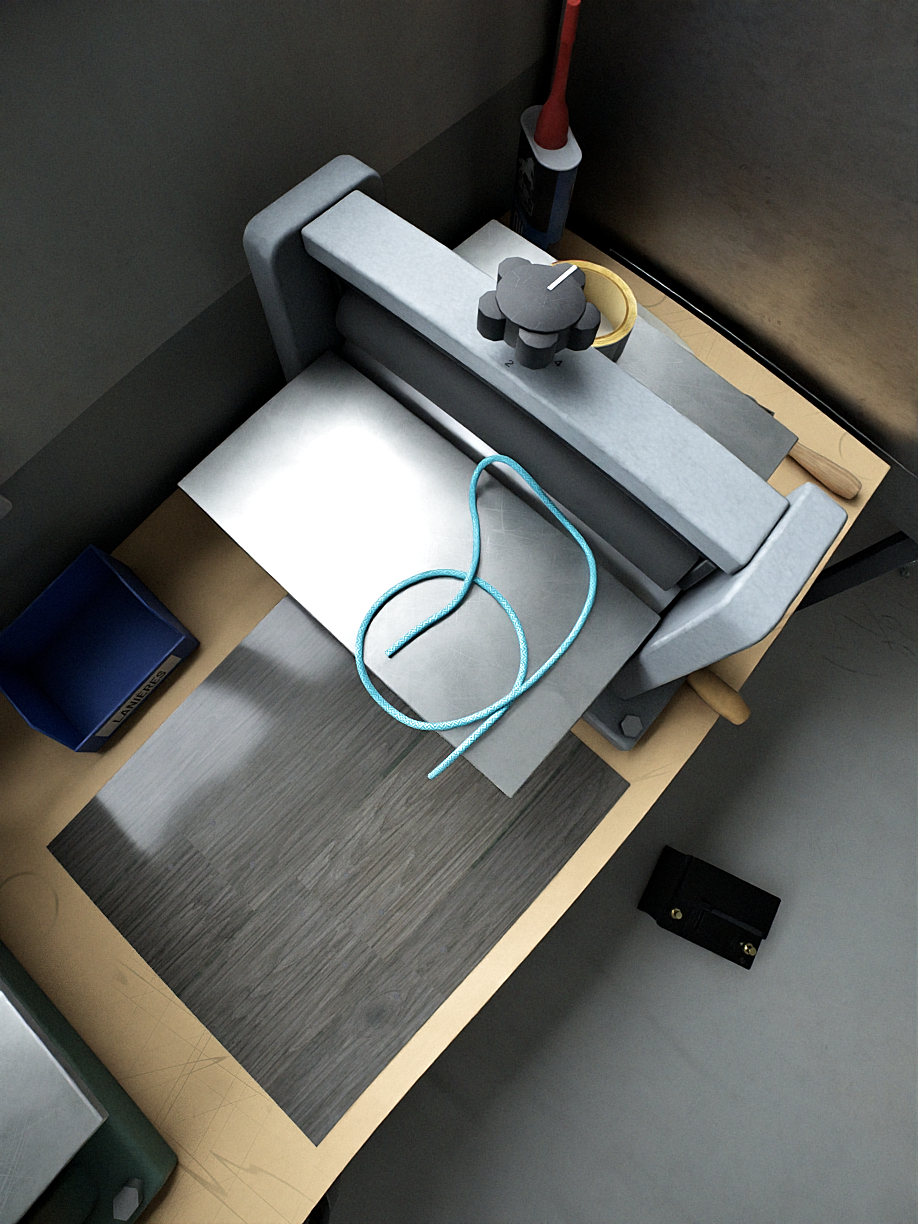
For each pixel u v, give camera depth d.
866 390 0.631
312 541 0.461
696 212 0.615
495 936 0.527
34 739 0.566
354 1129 0.485
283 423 0.487
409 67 0.493
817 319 0.610
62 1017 0.499
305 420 0.488
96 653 0.584
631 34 0.528
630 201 0.663
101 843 0.542
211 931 0.524
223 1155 0.479
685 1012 1.297
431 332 0.375
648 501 0.351
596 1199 1.203
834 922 1.347
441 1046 0.503
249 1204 0.471
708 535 0.332
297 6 0.392
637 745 0.573
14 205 0.346
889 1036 1.287
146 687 0.559
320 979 0.516
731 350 0.690
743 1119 1.242
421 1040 0.505
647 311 0.697
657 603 0.463
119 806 0.551
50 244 0.375
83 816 0.547
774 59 0.472
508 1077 1.261
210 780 0.559
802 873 1.376
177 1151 0.480
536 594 0.453
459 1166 1.215
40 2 0.304
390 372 0.504
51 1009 0.497
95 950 0.518
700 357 0.686
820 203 0.522
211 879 0.536
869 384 0.623
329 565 0.457
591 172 0.668
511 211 0.676
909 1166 1.230
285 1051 0.499
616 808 0.558
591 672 0.439
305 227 0.384
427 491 0.473
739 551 0.328
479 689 0.435
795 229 0.555
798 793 1.424
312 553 0.459
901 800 1.420
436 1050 0.502
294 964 0.519
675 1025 1.290
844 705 1.480
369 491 0.472
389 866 0.542
